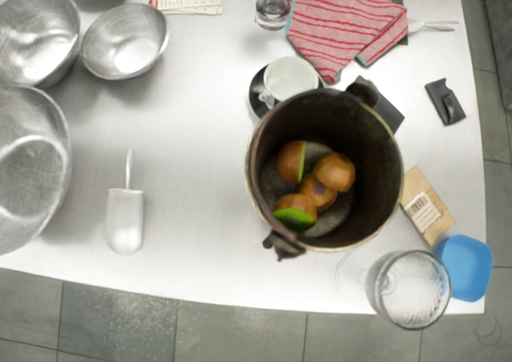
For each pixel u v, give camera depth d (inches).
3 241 15.67
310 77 18.43
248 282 17.73
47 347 45.76
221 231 18.20
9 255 17.17
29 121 17.98
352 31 20.40
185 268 17.70
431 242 18.30
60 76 18.24
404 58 21.08
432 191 18.84
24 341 45.67
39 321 46.52
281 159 15.39
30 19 19.02
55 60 19.71
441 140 19.99
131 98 19.51
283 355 47.83
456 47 21.63
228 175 18.84
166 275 17.57
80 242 17.63
